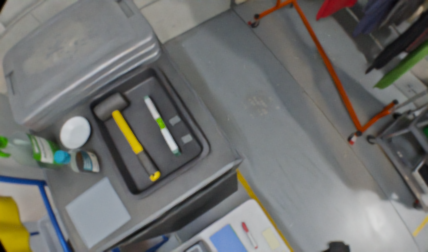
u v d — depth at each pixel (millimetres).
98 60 669
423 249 1555
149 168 631
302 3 2338
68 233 605
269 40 2190
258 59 2126
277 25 2246
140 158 639
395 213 1673
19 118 616
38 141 583
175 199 634
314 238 1645
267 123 1932
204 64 2120
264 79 2060
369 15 1138
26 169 822
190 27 2208
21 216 998
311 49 2153
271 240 990
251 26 2191
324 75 2063
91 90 705
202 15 2156
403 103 1449
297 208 1718
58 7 1260
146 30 697
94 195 634
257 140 1888
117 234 605
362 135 1882
